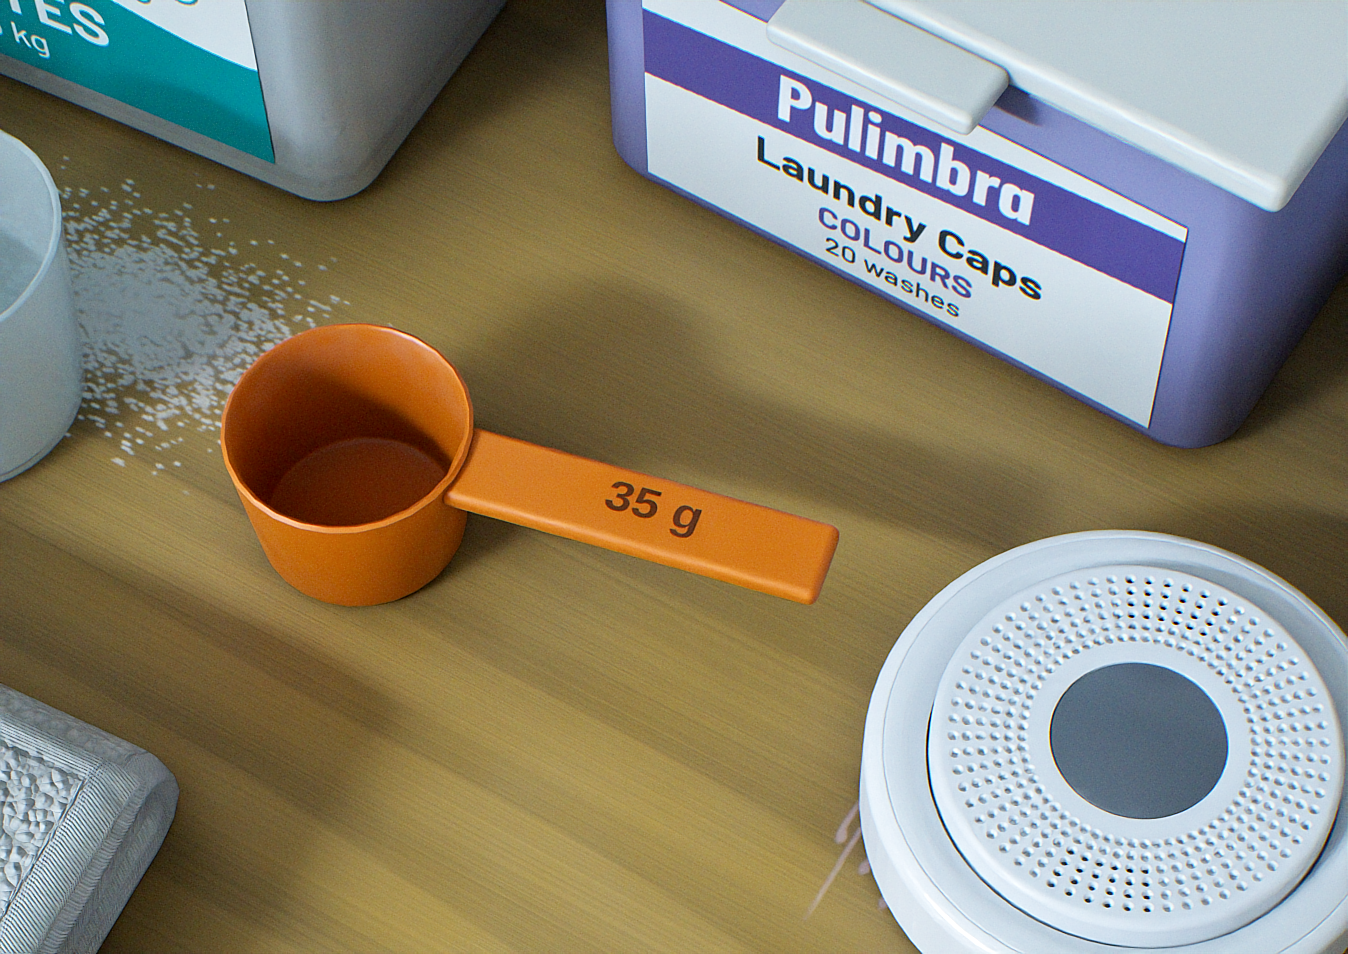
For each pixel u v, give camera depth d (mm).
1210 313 572
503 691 608
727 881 586
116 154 676
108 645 621
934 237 606
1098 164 557
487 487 589
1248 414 612
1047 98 548
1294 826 550
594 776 598
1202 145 534
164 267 661
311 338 608
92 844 561
